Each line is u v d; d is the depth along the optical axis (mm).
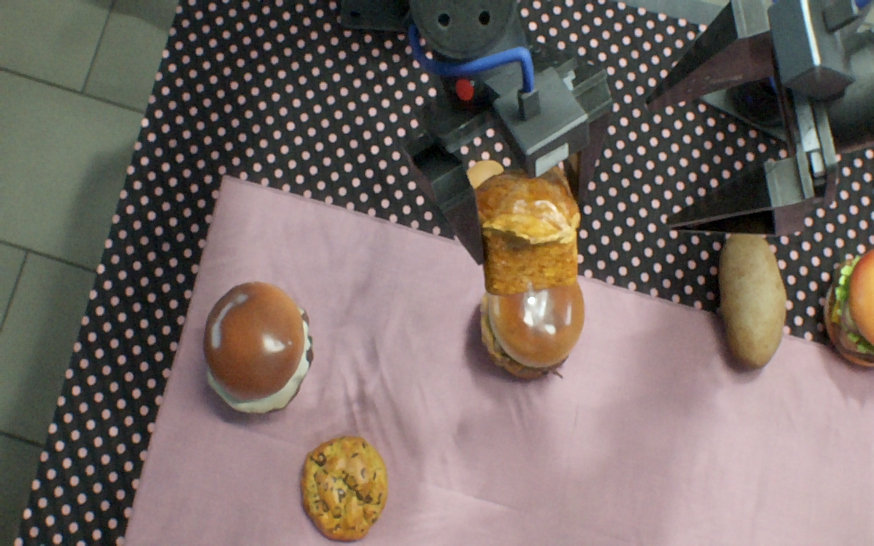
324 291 974
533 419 950
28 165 1759
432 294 978
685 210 590
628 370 966
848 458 952
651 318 980
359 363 957
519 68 544
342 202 1000
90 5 1846
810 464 949
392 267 984
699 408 959
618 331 976
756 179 538
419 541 916
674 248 1001
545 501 930
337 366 956
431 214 1001
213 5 1052
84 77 1808
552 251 638
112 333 956
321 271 980
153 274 973
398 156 1016
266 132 1017
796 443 954
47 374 1664
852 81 484
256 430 937
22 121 1780
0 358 1668
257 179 1003
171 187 997
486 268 648
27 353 1672
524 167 506
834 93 519
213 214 991
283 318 863
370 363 954
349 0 1048
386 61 1043
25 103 1789
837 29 476
